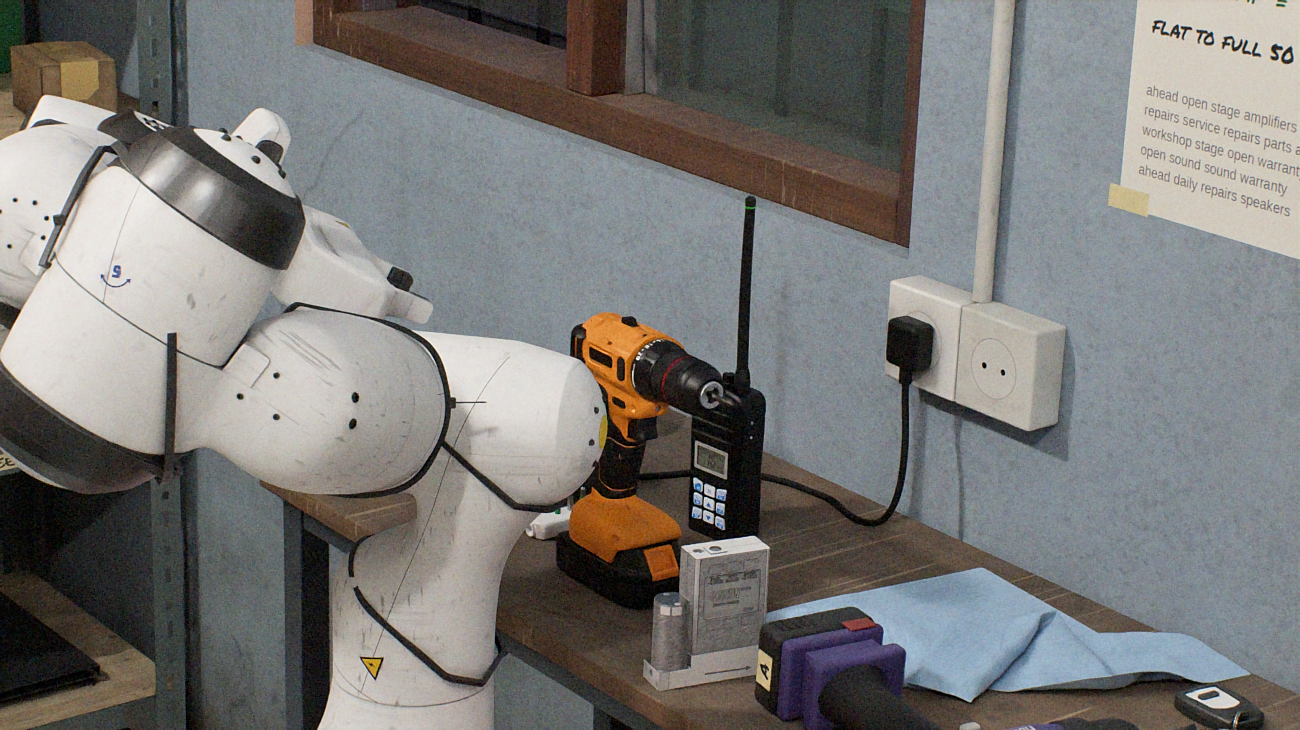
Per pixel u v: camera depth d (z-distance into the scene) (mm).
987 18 2189
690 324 2581
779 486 2414
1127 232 2106
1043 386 2177
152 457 1450
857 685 1902
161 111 3293
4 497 3839
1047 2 2132
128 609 3730
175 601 3507
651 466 2451
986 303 2228
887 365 2305
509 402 1693
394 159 2962
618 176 2633
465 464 1699
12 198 1469
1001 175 2198
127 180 1430
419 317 1971
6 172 1473
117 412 1421
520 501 1717
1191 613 2122
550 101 2744
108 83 3209
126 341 1409
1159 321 2095
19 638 3590
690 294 2573
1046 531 2238
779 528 2316
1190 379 2080
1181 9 2021
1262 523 2047
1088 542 2200
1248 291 2018
